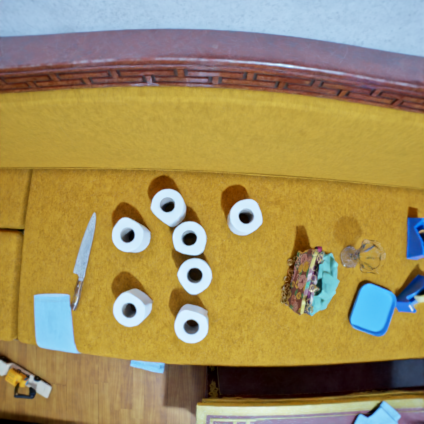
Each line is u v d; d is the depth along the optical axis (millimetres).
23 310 927
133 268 951
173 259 956
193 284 840
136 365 1298
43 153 817
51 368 1312
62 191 989
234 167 916
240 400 811
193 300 937
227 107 542
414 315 929
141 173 998
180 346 916
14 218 972
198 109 554
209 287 943
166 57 426
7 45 432
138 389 1305
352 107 517
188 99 525
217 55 426
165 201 924
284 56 428
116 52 427
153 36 432
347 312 932
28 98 518
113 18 427
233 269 952
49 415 1274
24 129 638
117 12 414
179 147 764
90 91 515
